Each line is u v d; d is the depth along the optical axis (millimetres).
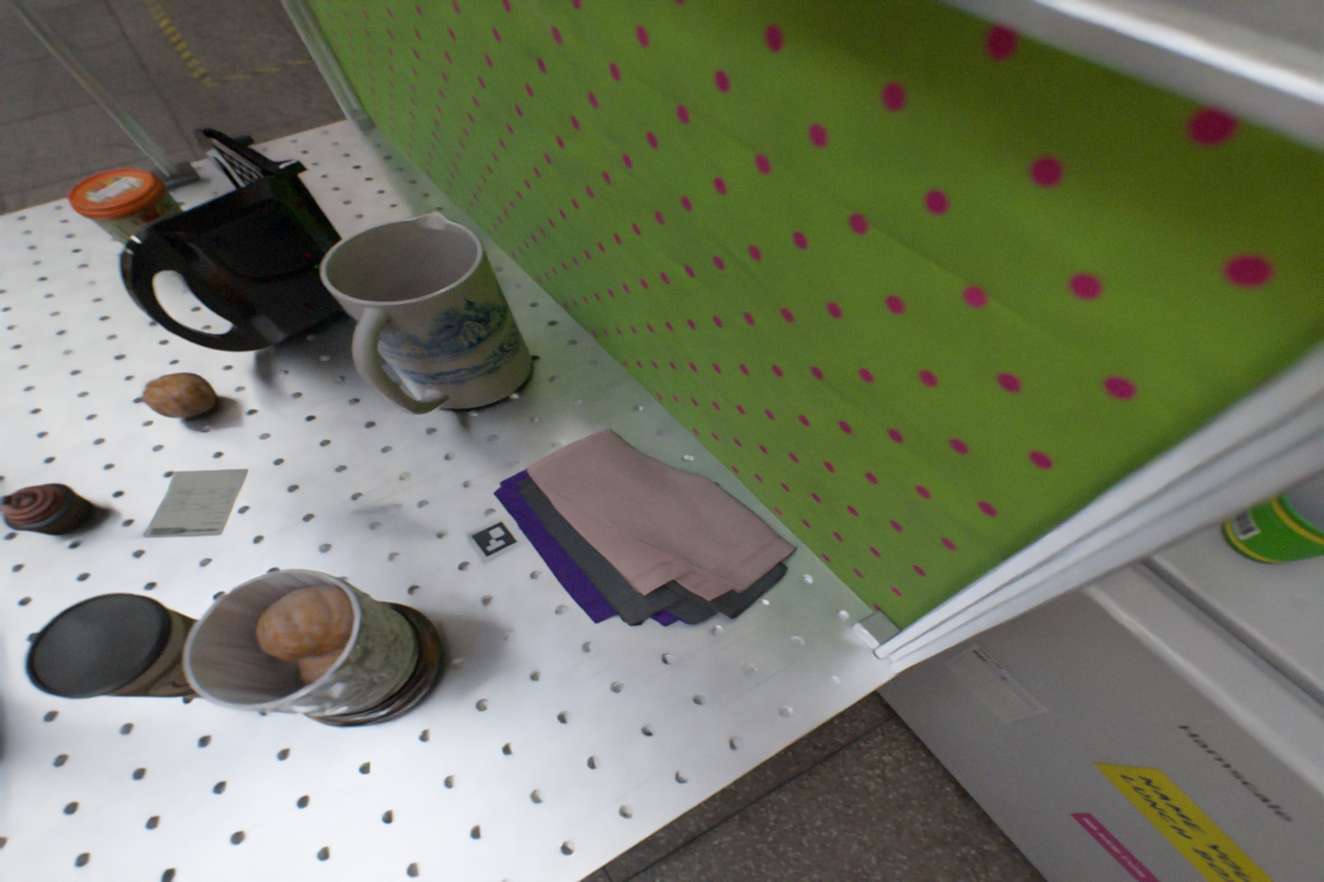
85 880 535
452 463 761
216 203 708
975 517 397
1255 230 189
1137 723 578
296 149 1157
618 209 545
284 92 2646
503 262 966
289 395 828
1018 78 216
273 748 589
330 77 1116
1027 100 218
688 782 564
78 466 773
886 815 1131
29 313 929
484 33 544
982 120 236
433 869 533
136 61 2838
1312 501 518
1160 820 641
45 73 2796
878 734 1206
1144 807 652
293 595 510
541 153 608
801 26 275
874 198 302
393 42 773
